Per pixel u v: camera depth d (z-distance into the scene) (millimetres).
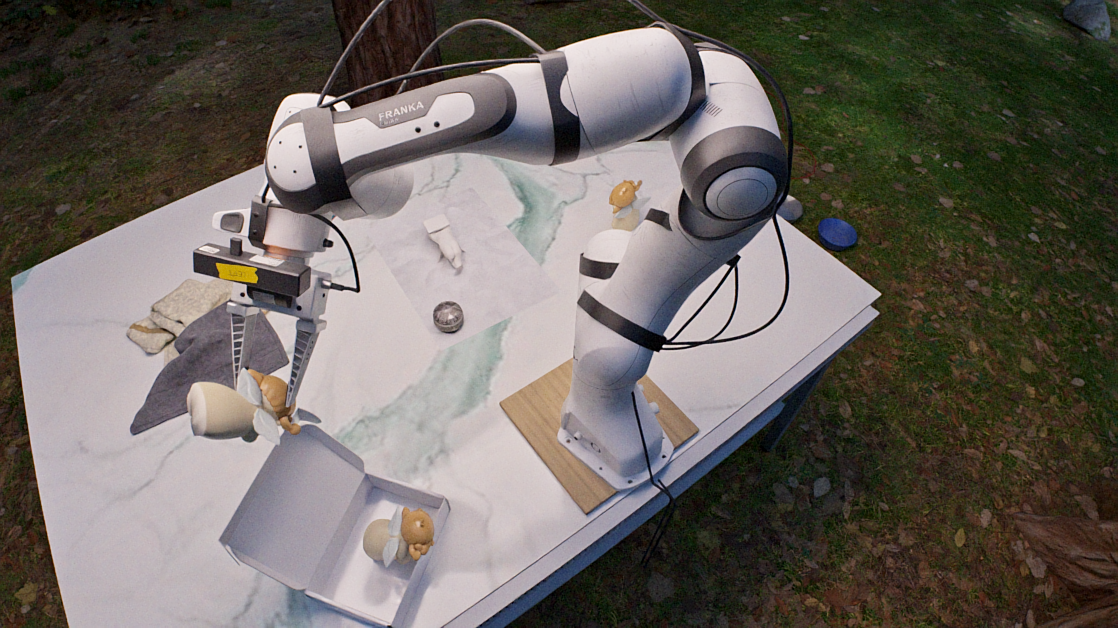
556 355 1234
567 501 1039
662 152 1673
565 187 1567
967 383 2152
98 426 1093
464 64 535
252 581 929
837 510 1842
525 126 548
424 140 536
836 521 1817
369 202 621
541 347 1246
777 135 564
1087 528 1609
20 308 1275
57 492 1000
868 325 1336
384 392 1169
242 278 608
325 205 564
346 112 546
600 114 547
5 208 2689
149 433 1091
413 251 1411
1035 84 3677
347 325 1271
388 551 901
